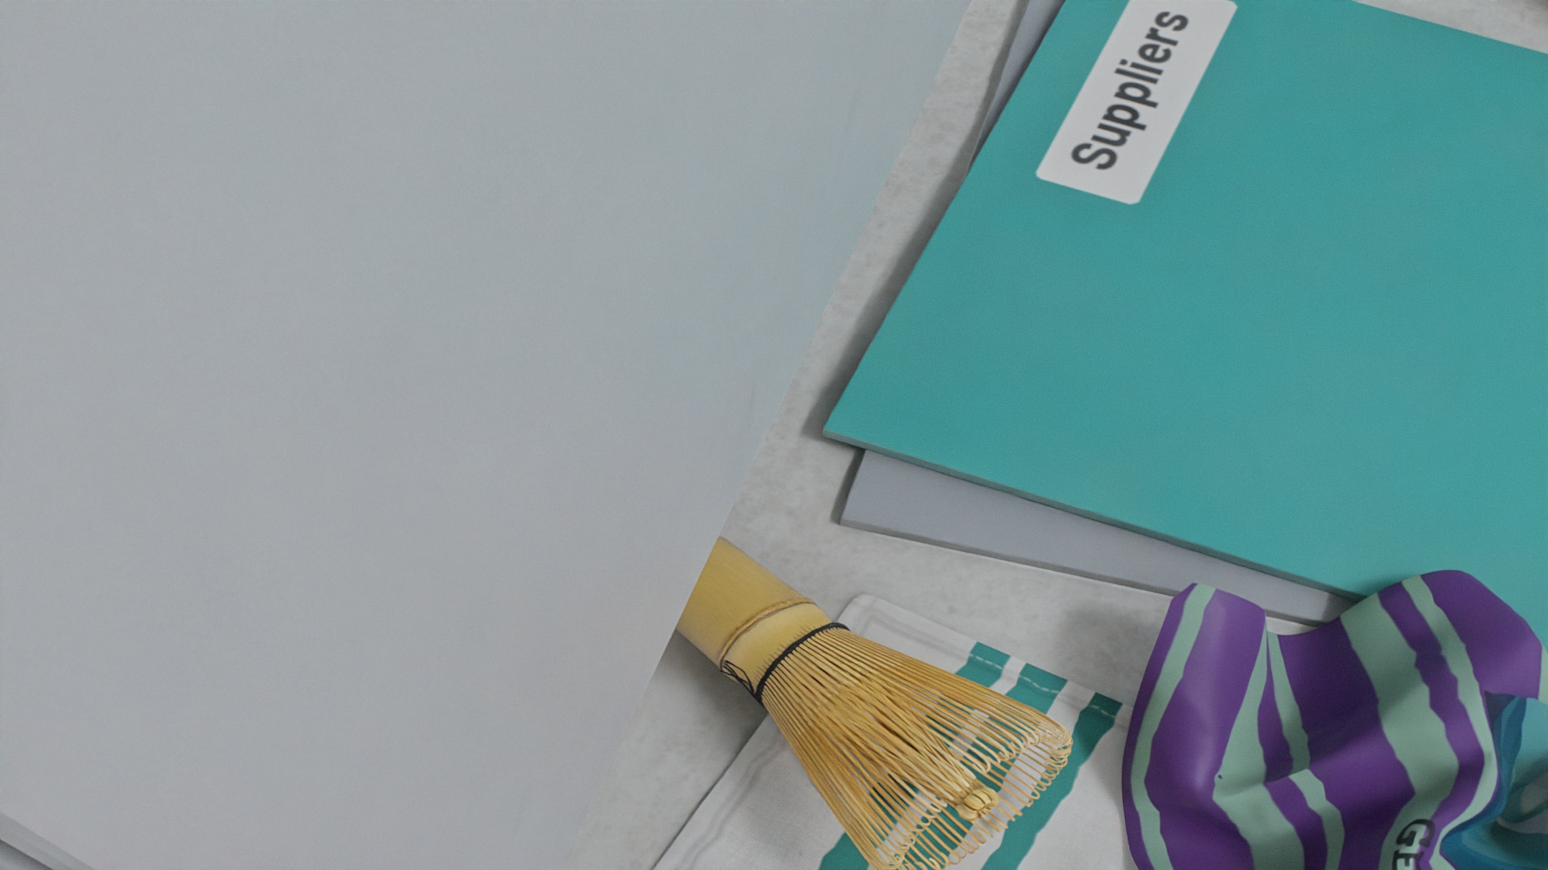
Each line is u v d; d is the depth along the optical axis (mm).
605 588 324
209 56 129
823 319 600
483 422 221
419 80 166
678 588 396
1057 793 528
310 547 183
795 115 329
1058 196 609
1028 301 590
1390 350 583
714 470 384
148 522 147
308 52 143
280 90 141
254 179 143
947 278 594
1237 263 597
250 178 142
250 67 135
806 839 521
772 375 410
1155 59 636
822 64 335
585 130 217
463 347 204
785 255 371
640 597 358
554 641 301
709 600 522
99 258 125
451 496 220
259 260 149
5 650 133
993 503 564
